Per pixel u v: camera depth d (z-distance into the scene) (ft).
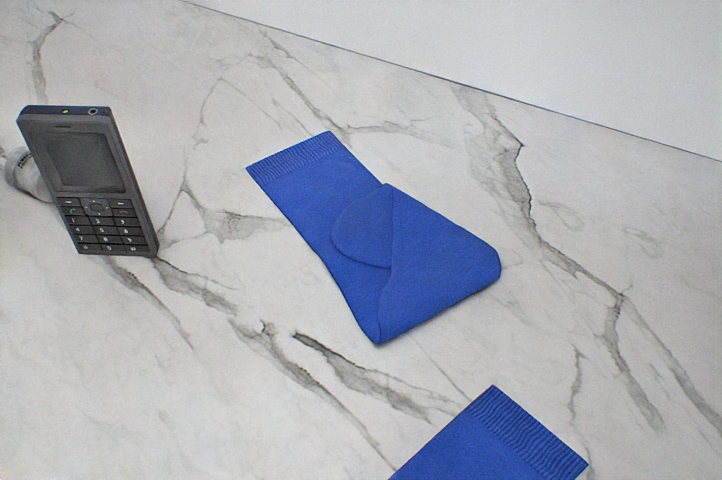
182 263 1.805
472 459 1.494
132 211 1.707
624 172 1.922
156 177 1.968
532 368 1.613
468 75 2.101
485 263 1.734
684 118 1.897
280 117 2.080
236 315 1.716
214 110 2.105
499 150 1.981
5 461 1.534
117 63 2.235
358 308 1.705
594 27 1.843
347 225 1.835
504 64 2.026
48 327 1.714
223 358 1.653
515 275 1.752
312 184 1.924
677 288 1.717
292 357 1.649
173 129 2.067
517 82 2.045
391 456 1.512
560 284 1.734
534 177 1.923
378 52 2.187
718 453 1.492
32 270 1.808
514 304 1.707
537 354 1.632
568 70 1.952
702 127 1.891
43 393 1.619
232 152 2.010
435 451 1.507
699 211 1.842
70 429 1.569
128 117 2.101
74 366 1.654
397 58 2.171
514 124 2.034
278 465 1.509
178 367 1.644
